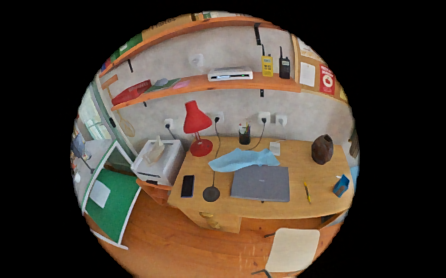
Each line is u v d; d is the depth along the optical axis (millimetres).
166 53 641
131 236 1254
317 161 730
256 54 572
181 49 617
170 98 914
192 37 546
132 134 1241
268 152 841
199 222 1049
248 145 941
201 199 728
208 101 884
